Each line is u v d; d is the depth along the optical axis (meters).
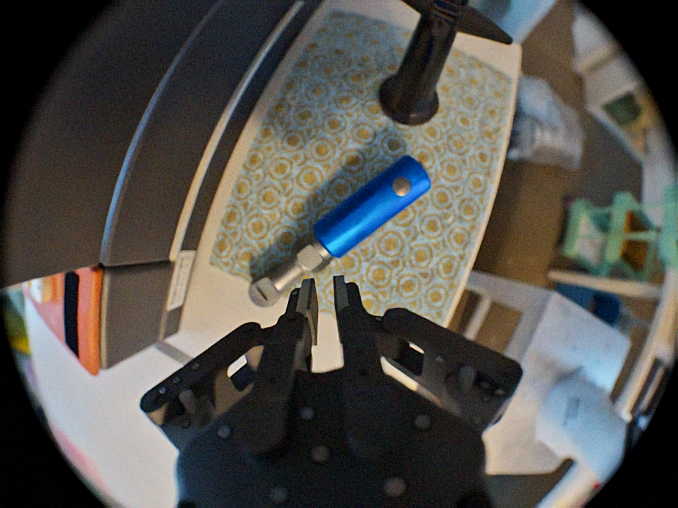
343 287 0.126
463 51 0.244
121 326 0.159
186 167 0.188
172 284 0.228
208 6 0.107
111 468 0.310
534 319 0.337
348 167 0.257
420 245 0.260
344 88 0.252
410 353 0.101
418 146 0.254
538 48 1.067
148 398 0.056
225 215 0.263
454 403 0.063
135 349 0.183
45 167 0.058
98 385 0.290
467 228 0.257
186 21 0.100
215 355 0.080
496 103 0.248
